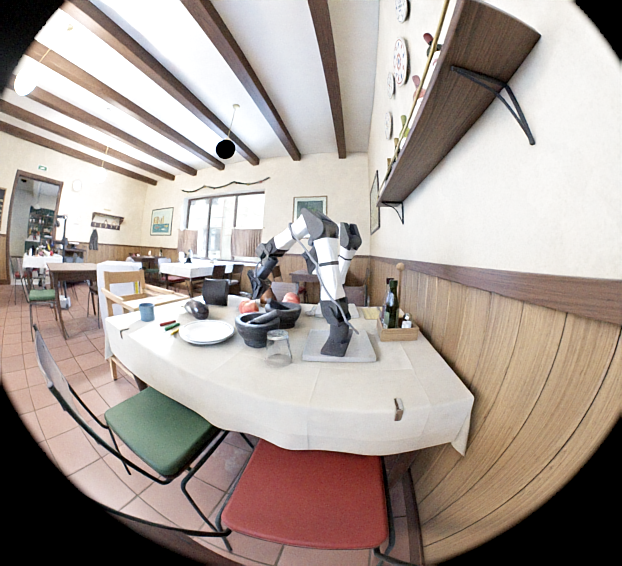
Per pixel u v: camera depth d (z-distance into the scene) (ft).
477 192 1.274
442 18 0.465
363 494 0.574
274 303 2.302
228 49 3.649
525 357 0.569
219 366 1.302
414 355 1.567
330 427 0.912
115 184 11.057
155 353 1.201
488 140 1.003
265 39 3.819
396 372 1.322
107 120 4.975
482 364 0.959
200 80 5.069
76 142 4.585
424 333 2.296
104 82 2.810
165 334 1.612
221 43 3.346
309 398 1.047
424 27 1.249
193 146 9.671
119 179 11.417
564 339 0.336
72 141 4.634
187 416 1.258
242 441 2.007
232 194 13.555
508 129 0.754
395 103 3.554
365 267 11.169
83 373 1.577
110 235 10.994
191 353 1.396
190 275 8.353
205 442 1.044
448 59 0.626
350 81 5.871
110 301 2.512
